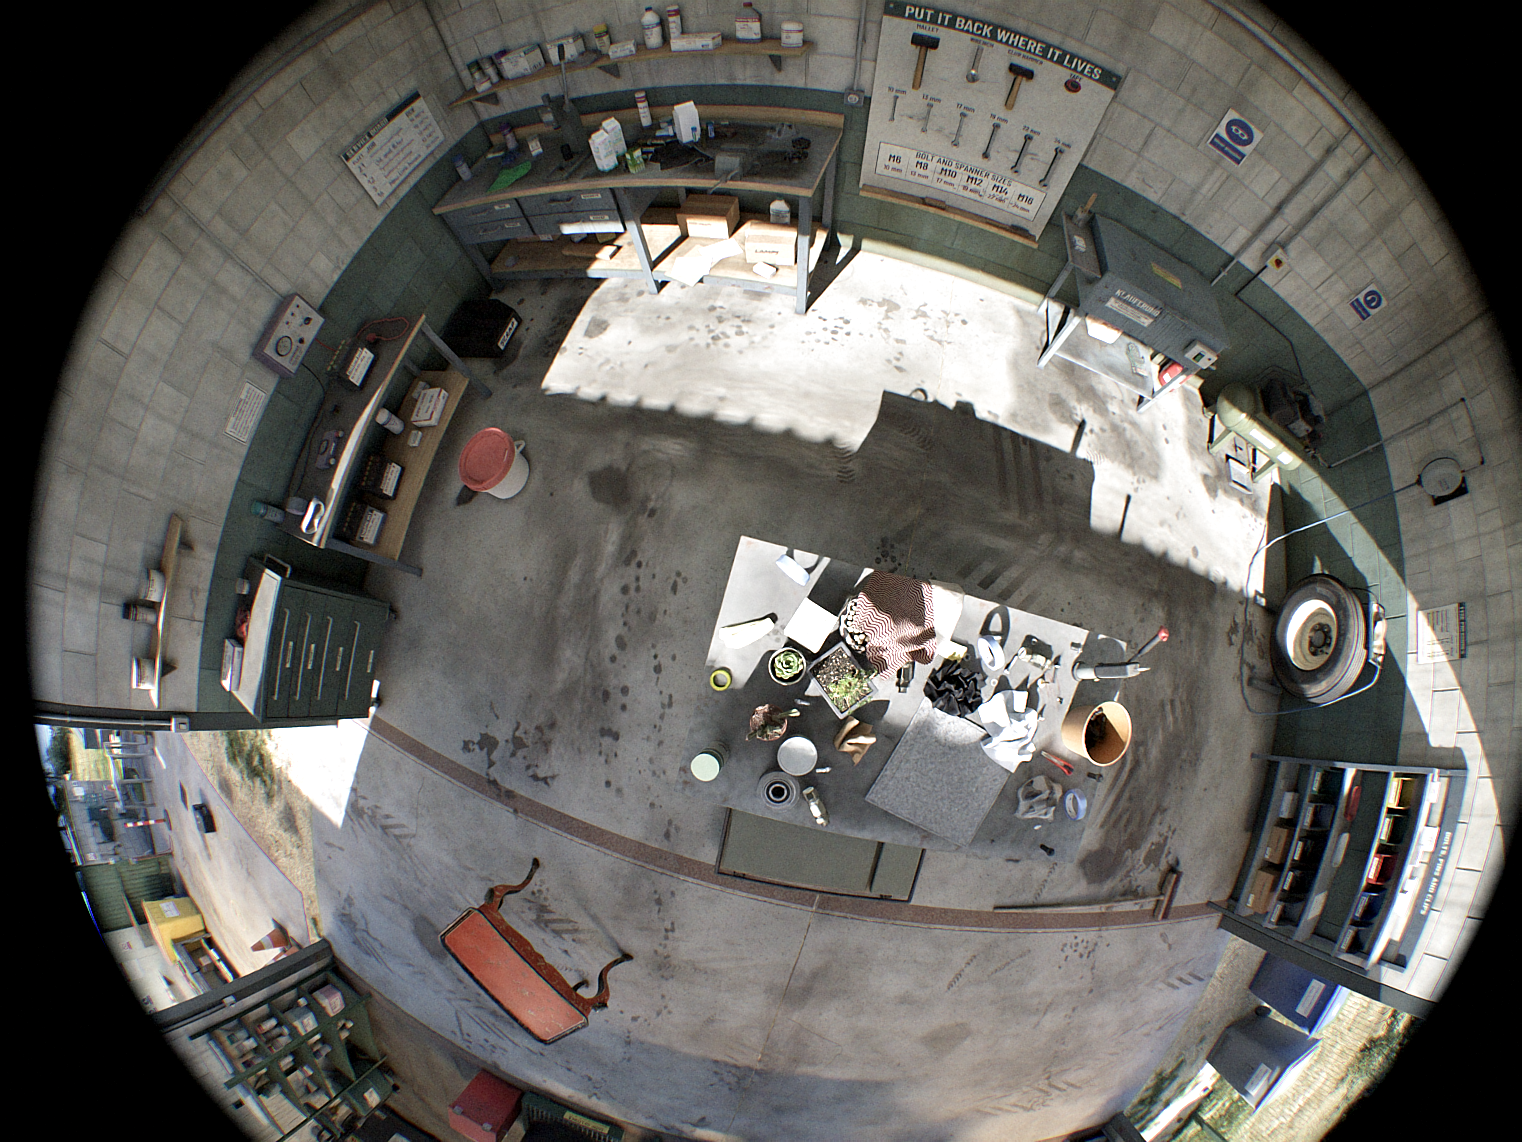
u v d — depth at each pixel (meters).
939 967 1.881
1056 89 0.962
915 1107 1.697
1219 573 2.183
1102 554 2.189
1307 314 1.216
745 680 1.270
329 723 1.943
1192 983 1.757
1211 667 2.099
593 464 2.242
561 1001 1.334
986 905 1.933
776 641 1.285
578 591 2.150
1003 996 1.837
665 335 2.356
